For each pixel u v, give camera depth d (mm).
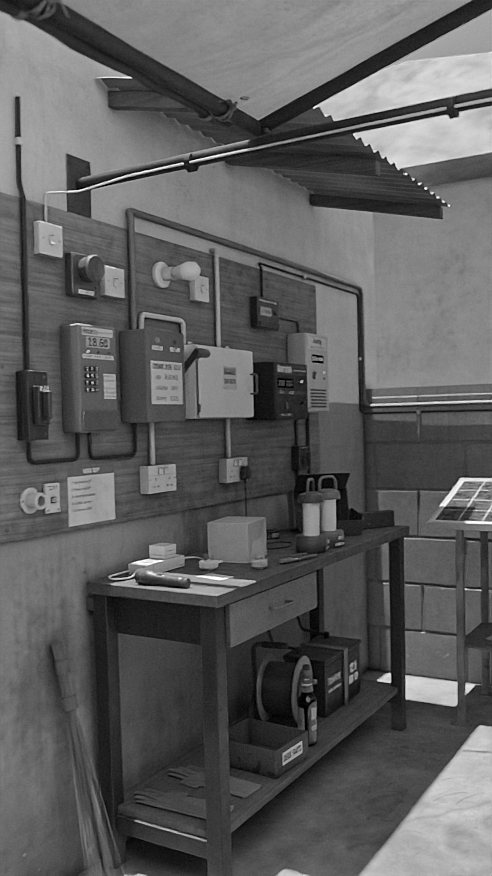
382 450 4135
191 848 2216
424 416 4019
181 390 2588
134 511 2546
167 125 2734
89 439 2355
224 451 3004
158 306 2662
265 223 3314
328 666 3045
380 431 4136
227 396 2860
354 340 4095
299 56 1753
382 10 1618
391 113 1851
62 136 2296
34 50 2200
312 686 3055
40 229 2168
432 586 4028
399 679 3360
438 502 3996
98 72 2430
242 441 3116
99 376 2306
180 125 2800
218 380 2810
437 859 2356
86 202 2375
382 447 4134
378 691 3319
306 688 2767
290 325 3466
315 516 2754
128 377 2471
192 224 2860
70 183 2316
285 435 3418
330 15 1558
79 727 2207
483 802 2705
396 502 4105
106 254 2439
